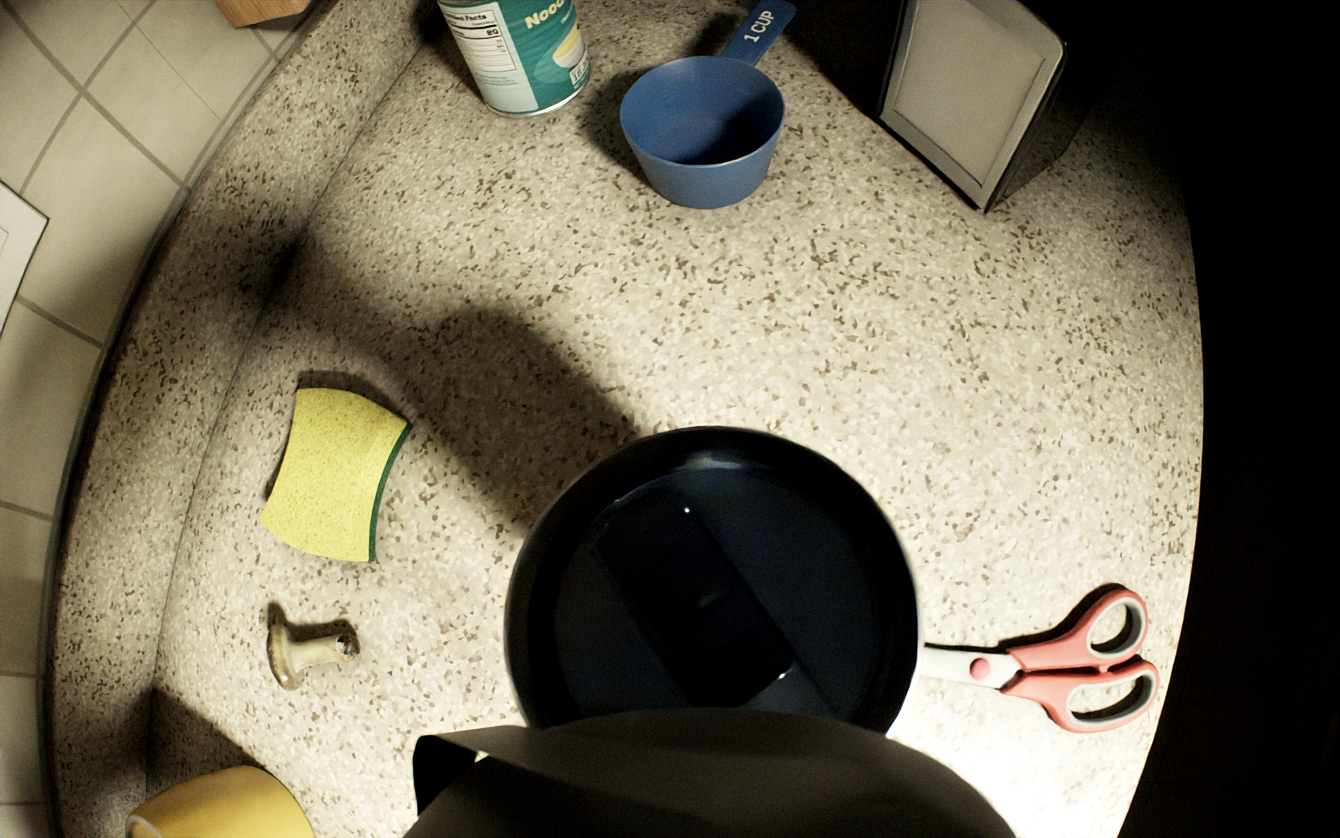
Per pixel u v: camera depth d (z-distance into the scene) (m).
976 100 0.266
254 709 0.290
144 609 0.291
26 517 0.197
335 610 0.303
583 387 0.323
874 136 0.350
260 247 0.341
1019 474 0.288
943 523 0.287
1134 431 0.286
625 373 0.323
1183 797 0.901
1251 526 1.053
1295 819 0.561
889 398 0.306
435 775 0.066
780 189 0.344
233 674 0.297
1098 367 0.298
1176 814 0.891
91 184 0.200
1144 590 0.263
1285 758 0.760
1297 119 1.374
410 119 0.394
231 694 0.294
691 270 0.335
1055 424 0.293
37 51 0.118
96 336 0.236
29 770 0.166
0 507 0.175
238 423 0.341
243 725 0.288
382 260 0.360
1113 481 0.281
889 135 0.350
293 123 0.328
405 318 0.346
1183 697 0.978
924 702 0.264
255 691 0.293
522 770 0.053
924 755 0.059
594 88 0.381
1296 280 1.198
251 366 0.351
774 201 0.342
